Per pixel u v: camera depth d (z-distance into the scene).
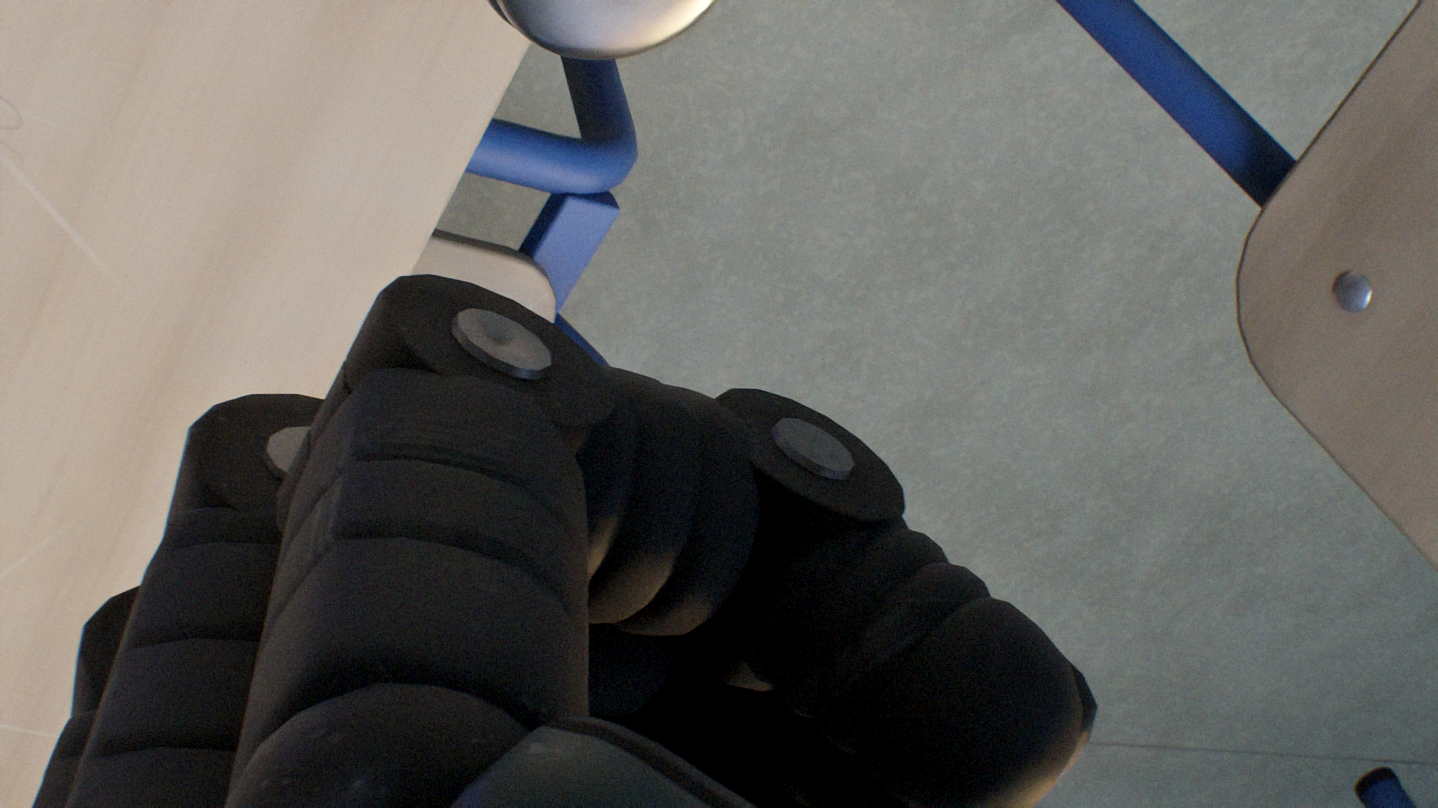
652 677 0.151
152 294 0.488
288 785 0.095
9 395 0.493
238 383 0.512
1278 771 2.347
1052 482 1.915
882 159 1.615
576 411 0.128
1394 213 0.685
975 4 1.550
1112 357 1.836
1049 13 1.577
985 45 1.577
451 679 0.101
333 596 0.105
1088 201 1.711
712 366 1.693
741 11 1.489
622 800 0.093
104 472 0.516
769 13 1.498
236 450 0.143
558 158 0.920
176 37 0.450
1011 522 1.932
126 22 0.444
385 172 0.488
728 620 0.138
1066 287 1.764
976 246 1.703
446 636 0.103
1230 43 1.653
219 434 0.144
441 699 0.099
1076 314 1.789
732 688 0.151
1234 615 2.134
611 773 0.094
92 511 0.523
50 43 0.441
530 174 0.917
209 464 0.141
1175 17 1.619
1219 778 2.317
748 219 1.610
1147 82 0.755
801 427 0.141
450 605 0.105
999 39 1.578
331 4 0.456
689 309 1.647
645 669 0.150
